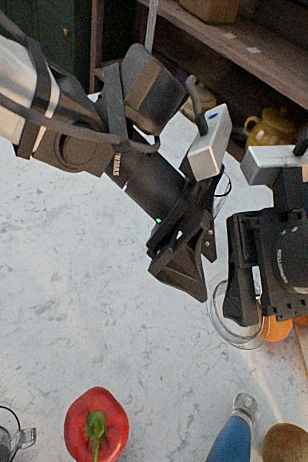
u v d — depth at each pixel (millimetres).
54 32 1813
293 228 307
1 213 635
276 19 1285
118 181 359
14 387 445
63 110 270
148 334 535
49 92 255
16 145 284
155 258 374
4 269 558
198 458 434
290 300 324
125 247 643
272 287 319
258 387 513
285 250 303
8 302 521
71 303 543
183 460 429
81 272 585
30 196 679
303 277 286
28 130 263
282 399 508
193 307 585
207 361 525
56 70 298
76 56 1747
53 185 714
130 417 450
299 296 329
